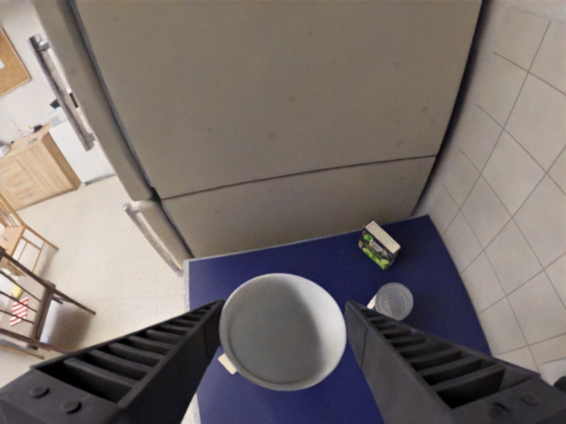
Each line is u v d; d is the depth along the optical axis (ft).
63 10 0.523
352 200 1.795
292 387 0.344
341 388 1.202
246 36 0.850
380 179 1.675
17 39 3.627
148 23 0.696
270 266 1.757
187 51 0.841
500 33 0.766
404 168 1.631
